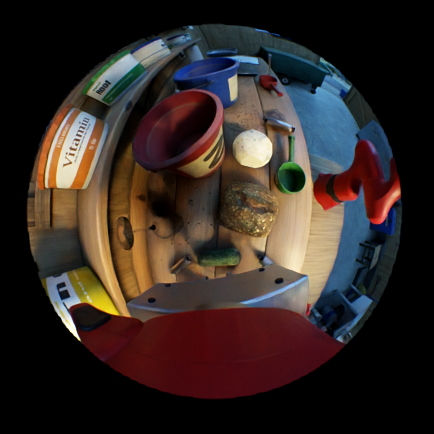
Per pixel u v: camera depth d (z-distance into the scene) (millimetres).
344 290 793
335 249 388
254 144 241
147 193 440
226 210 302
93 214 117
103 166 114
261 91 319
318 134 949
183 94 195
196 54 243
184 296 69
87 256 142
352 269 790
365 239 718
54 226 75
